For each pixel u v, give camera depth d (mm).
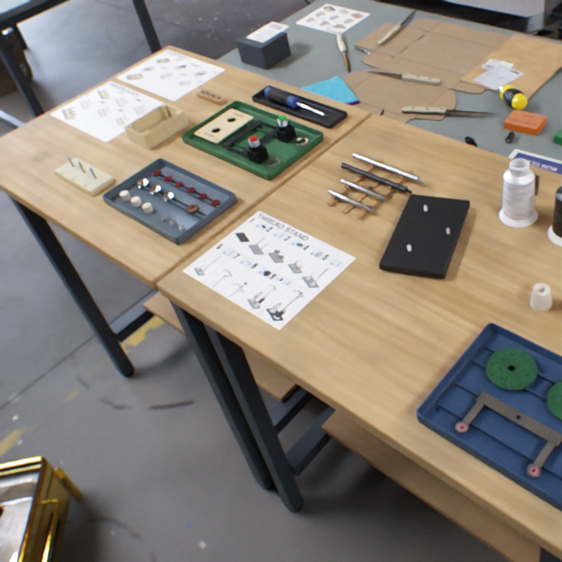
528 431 935
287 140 1537
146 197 1457
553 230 1199
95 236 1384
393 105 1833
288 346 1104
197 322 1439
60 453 2080
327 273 1217
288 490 1760
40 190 1534
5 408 2237
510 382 985
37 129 1742
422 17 2215
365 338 1096
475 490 886
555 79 1830
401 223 1262
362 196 1363
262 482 1859
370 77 1962
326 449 1971
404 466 1662
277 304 1176
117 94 1828
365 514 1814
